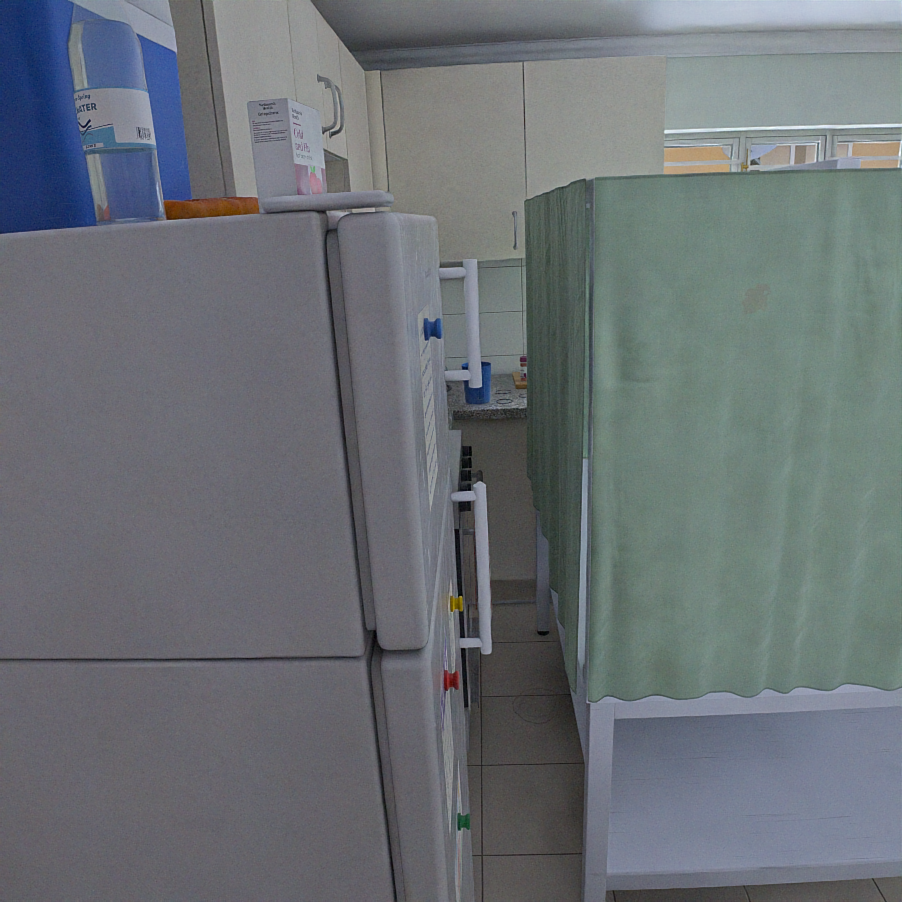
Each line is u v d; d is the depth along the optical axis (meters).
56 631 0.679
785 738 1.826
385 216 0.547
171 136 0.844
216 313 0.572
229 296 0.567
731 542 1.195
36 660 0.698
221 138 1.099
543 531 1.982
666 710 1.335
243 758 0.722
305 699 0.694
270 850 0.764
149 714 0.708
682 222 1.025
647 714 1.339
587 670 1.298
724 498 1.166
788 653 1.250
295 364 0.584
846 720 1.872
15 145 0.626
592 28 2.574
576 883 1.707
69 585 0.661
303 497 0.623
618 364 1.100
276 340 0.578
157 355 0.585
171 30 0.836
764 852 1.495
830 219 1.013
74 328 0.580
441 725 0.783
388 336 0.574
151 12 0.787
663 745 1.834
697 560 1.190
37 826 0.768
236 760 0.723
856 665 1.274
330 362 0.584
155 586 0.658
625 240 1.036
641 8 2.334
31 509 0.637
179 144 0.866
